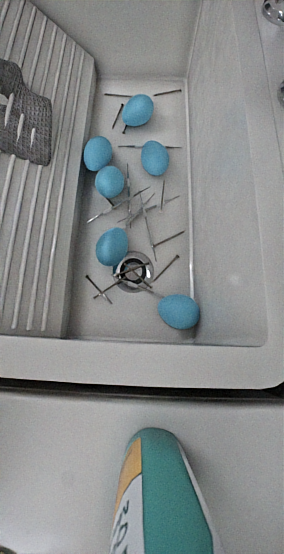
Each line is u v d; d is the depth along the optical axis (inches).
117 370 7.14
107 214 20.08
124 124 22.35
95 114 22.67
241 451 7.61
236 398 8.78
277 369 7.11
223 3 12.42
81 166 19.78
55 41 19.29
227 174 11.58
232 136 10.96
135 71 23.29
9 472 7.48
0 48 15.90
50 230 16.67
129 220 19.49
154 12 18.65
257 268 8.31
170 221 19.90
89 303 18.31
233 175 10.78
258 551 6.93
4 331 13.72
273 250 8.02
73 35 20.40
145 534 3.40
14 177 15.42
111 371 7.14
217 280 12.74
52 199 17.11
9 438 7.73
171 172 21.04
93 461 7.57
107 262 17.38
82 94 20.50
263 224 8.25
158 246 19.38
